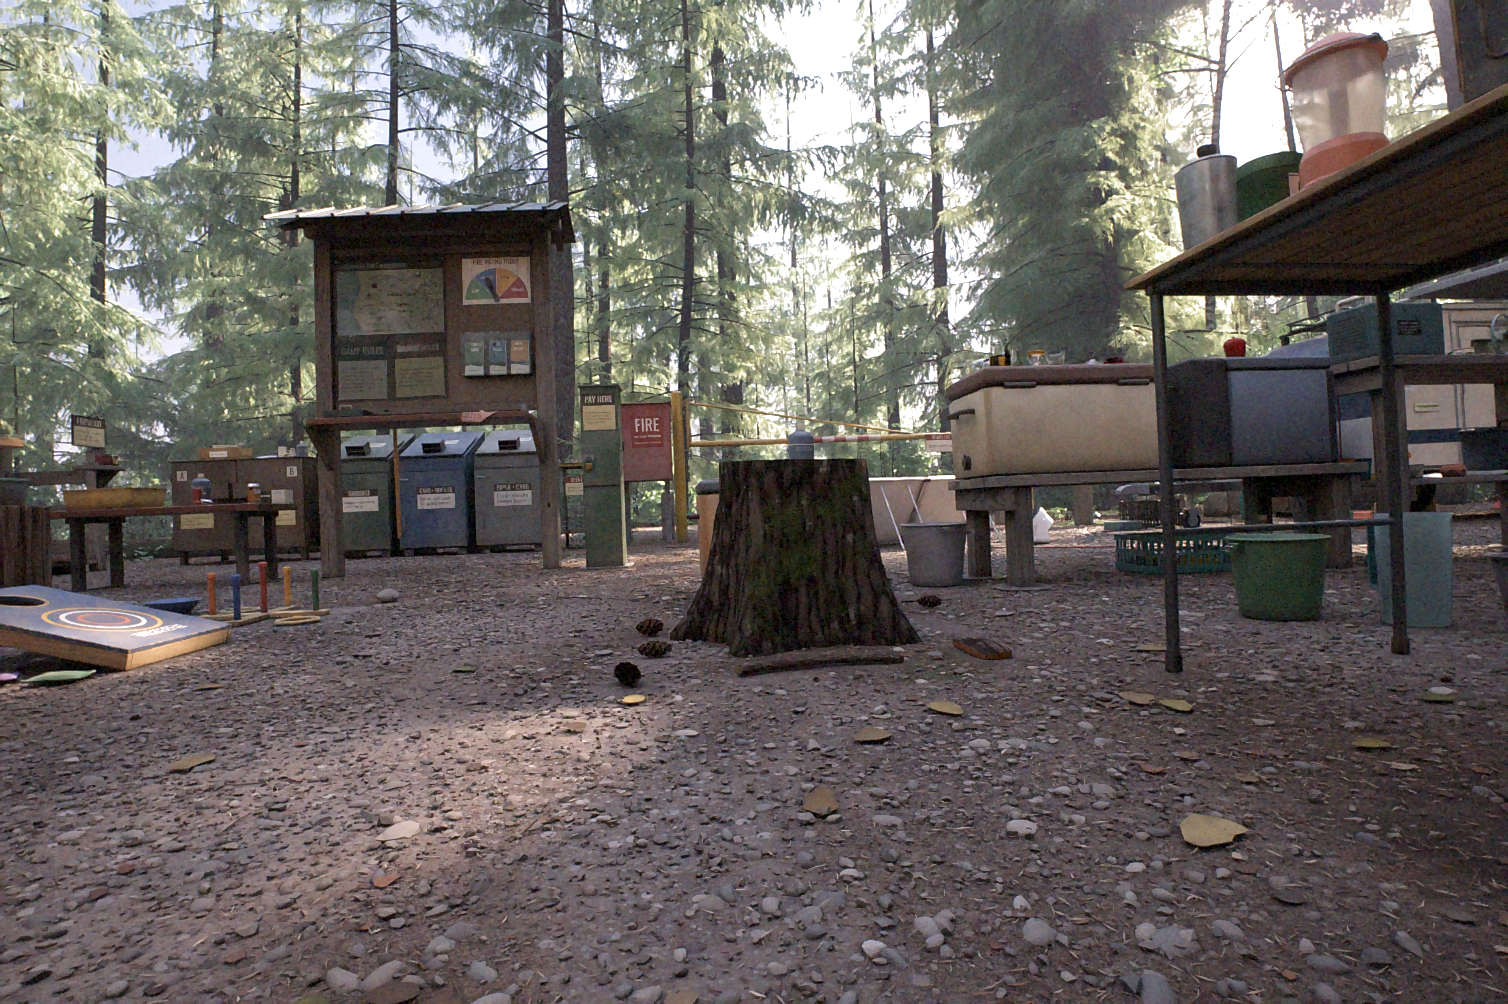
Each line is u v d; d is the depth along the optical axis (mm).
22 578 2524
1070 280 13372
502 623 2268
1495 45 693
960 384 2889
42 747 1082
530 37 15307
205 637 1945
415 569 4859
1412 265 1229
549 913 600
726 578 1820
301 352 16713
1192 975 481
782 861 678
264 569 2573
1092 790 811
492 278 4533
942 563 2729
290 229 4172
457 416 4153
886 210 29747
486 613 2528
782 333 39987
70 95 16193
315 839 754
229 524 6469
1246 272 1261
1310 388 2746
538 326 4509
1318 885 580
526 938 566
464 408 4494
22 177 15129
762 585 1687
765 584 1687
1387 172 834
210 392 17330
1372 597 2007
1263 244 1049
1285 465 2626
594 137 17529
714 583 1846
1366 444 5260
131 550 8491
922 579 2765
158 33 22855
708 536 2605
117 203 19531
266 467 6496
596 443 4340
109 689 1482
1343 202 899
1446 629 1519
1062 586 2605
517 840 738
